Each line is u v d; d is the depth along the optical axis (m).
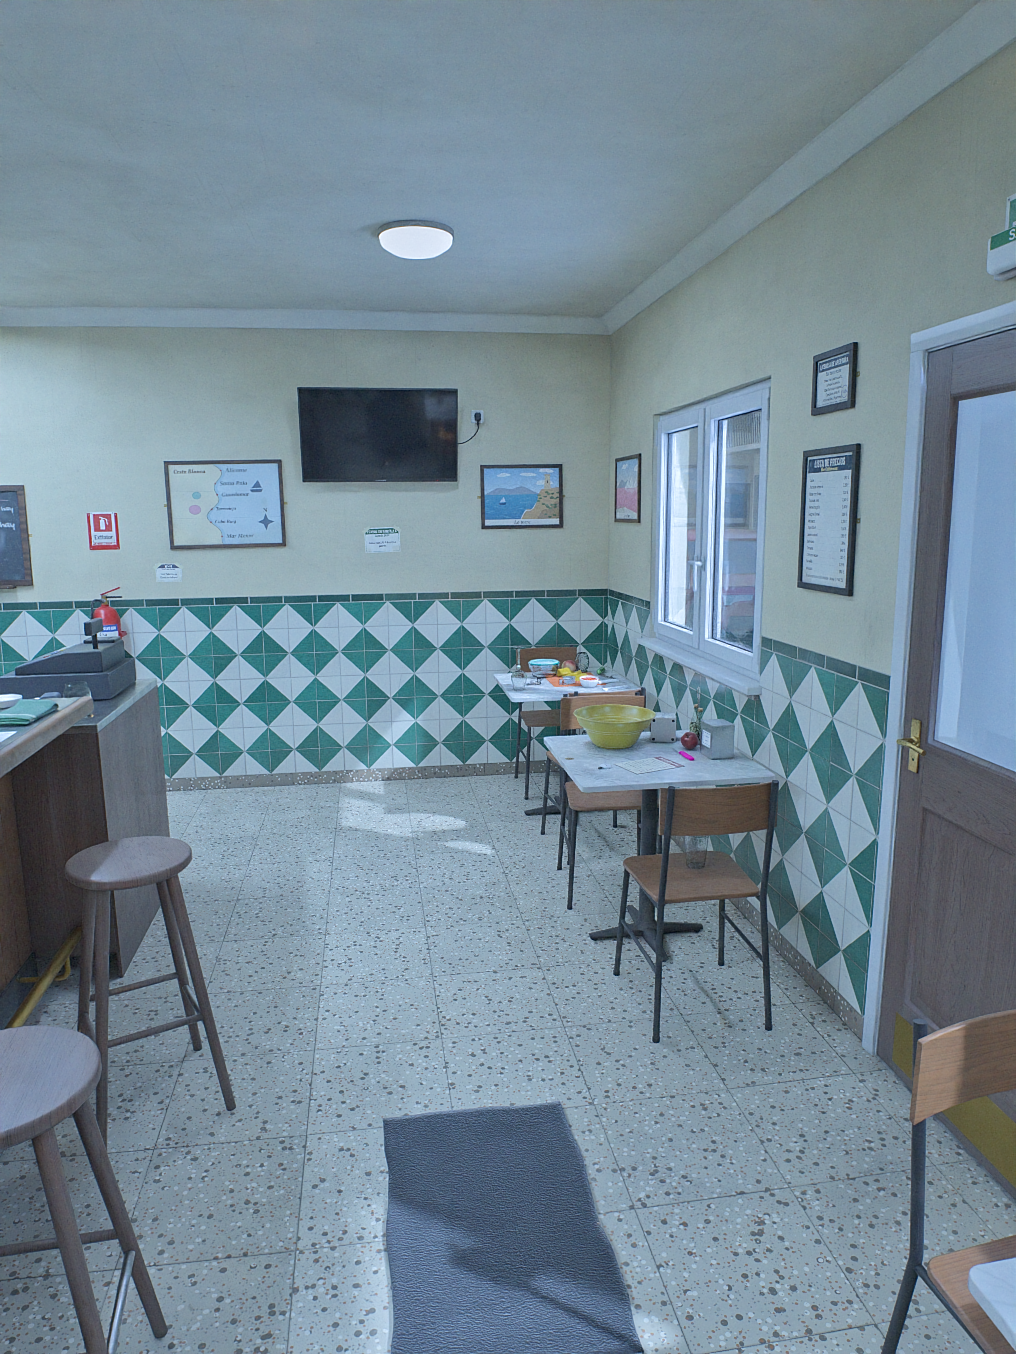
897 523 2.510
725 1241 2.012
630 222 3.535
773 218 3.180
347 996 3.088
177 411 5.049
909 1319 1.794
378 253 3.933
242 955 3.381
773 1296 1.861
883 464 2.567
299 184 3.084
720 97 2.447
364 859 4.330
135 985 2.598
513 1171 2.238
